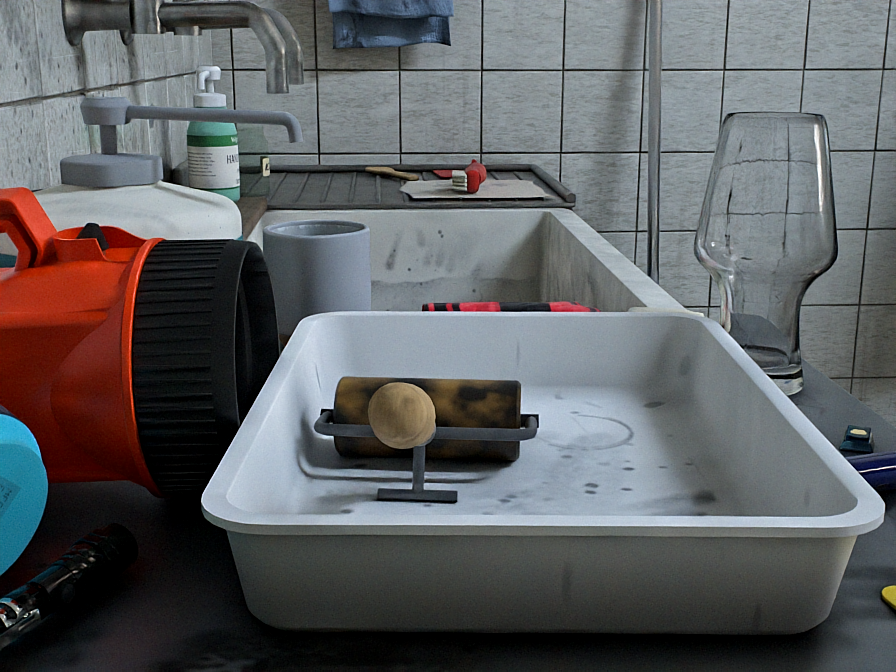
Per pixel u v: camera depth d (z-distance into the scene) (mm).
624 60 2096
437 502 555
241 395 617
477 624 433
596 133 2127
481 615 431
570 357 724
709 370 670
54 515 549
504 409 588
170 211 714
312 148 2100
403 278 1667
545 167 2137
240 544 425
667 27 2086
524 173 2046
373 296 1670
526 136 2120
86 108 734
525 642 434
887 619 453
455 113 2101
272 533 409
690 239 2192
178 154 1687
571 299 1462
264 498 496
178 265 525
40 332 514
